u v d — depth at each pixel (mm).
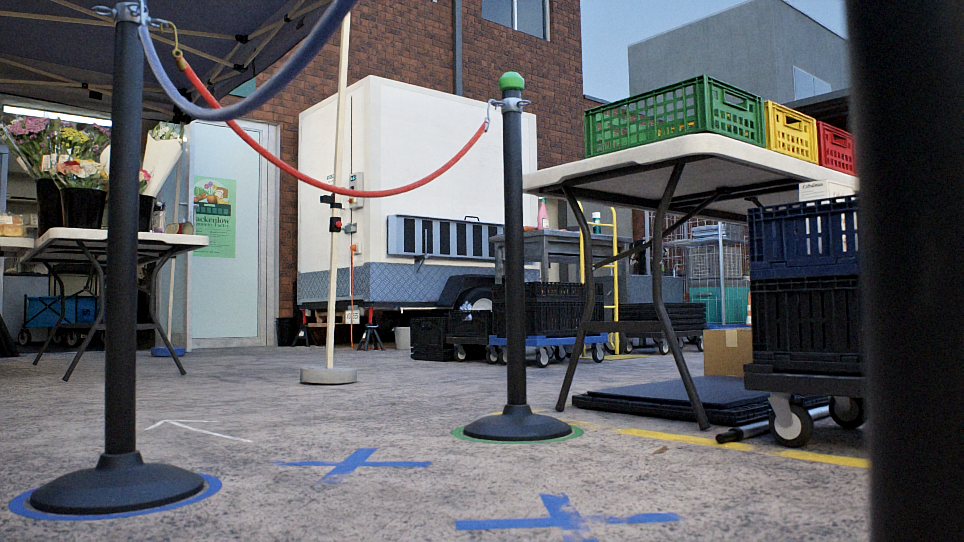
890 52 223
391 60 8502
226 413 2159
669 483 1198
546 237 4858
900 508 217
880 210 227
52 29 4698
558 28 10529
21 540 899
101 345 7850
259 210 7379
